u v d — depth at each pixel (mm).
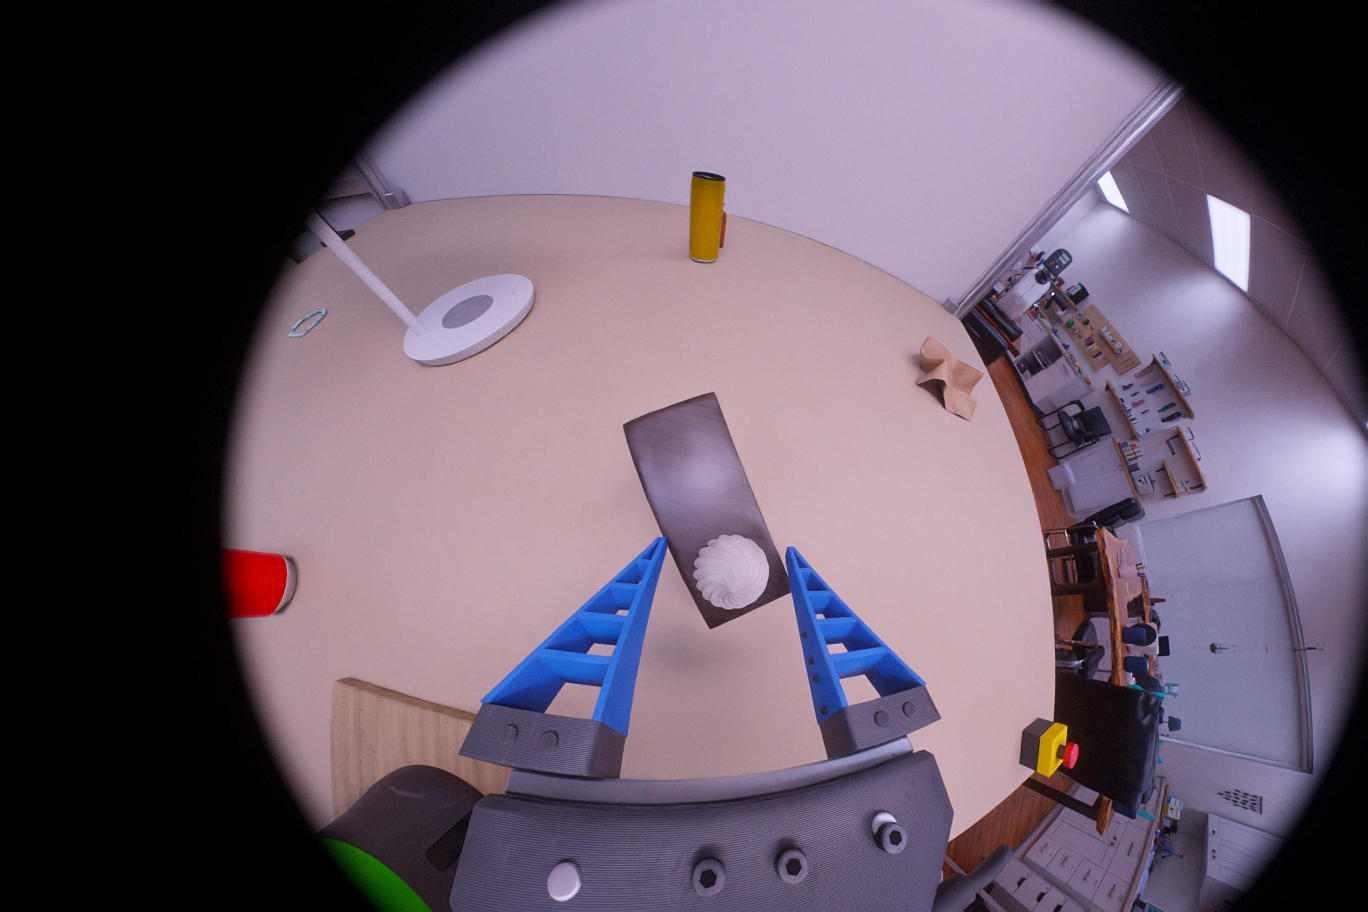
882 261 509
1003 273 440
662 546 102
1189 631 1175
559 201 242
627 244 263
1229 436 895
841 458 271
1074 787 1378
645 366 221
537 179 199
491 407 151
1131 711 439
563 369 187
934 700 232
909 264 505
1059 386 2489
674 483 111
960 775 215
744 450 234
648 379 219
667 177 287
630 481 190
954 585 283
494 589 127
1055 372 2516
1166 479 1540
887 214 385
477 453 140
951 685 244
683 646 173
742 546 108
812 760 176
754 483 229
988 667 272
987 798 217
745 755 161
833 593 101
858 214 394
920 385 378
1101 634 1853
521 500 151
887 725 54
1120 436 2043
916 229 409
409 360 111
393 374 101
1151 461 1696
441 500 118
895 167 280
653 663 161
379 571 80
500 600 127
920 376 389
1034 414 3033
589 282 221
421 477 111
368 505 81
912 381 373
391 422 99
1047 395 2687
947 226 384
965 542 310
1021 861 880
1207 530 1146
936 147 226
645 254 268
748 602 111
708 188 190
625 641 58
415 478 108
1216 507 1081
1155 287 1223
